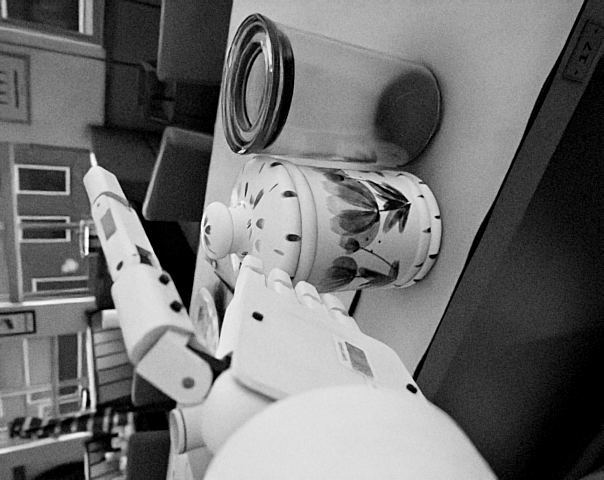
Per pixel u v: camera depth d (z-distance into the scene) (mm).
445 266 369
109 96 3074
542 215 399
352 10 480
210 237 314
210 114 3338
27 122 2923
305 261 305
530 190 340
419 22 392
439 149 373
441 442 82
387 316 436
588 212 435
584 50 288
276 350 134
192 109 3384
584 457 1020
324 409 88
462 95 351
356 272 341
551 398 731
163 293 136
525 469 873
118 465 4342
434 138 378
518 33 308
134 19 2924
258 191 317
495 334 474
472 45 342
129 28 2936
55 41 2790
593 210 437
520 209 347
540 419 759
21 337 3668
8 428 2691
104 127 3150
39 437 2814
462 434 95
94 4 2862
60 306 3690
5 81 2769
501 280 423
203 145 1157
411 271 371
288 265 297
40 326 3697
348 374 145
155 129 3333
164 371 121
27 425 2720
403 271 369
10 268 3376
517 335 500
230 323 160
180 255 3973
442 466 74
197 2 1115
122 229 161
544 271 454
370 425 82
